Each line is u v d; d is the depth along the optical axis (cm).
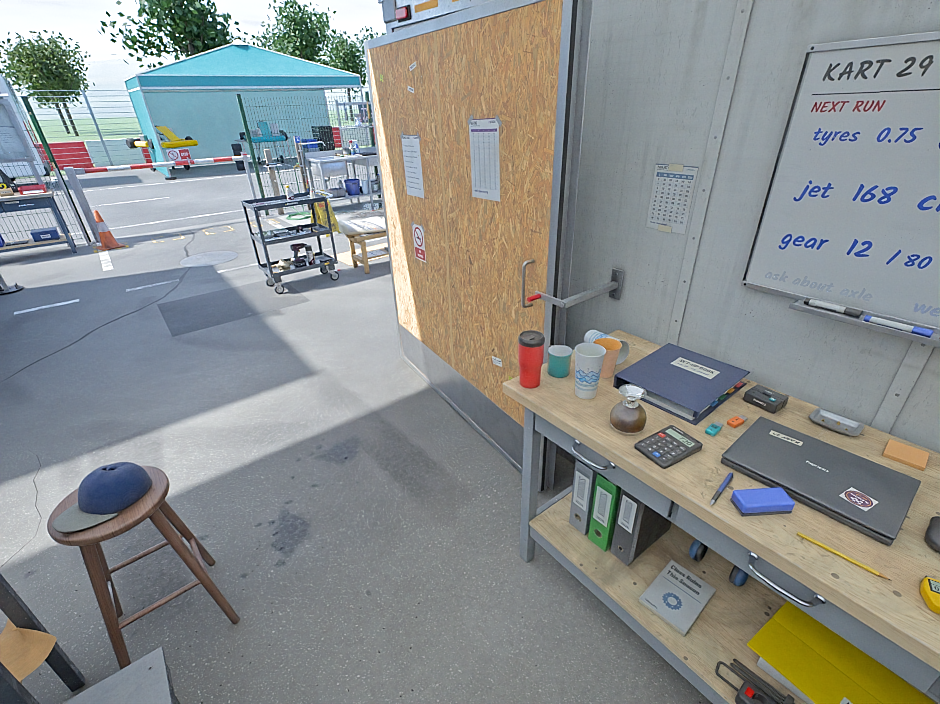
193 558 156.5
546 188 158.9
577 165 149.6
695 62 136.4
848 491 102.0
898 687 120.8
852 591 85.4
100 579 140.0
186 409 295.2
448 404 290.3
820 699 118.8
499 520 209.3
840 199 117.7
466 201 205.0
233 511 219.4
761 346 147.1
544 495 221.5
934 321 111.3
